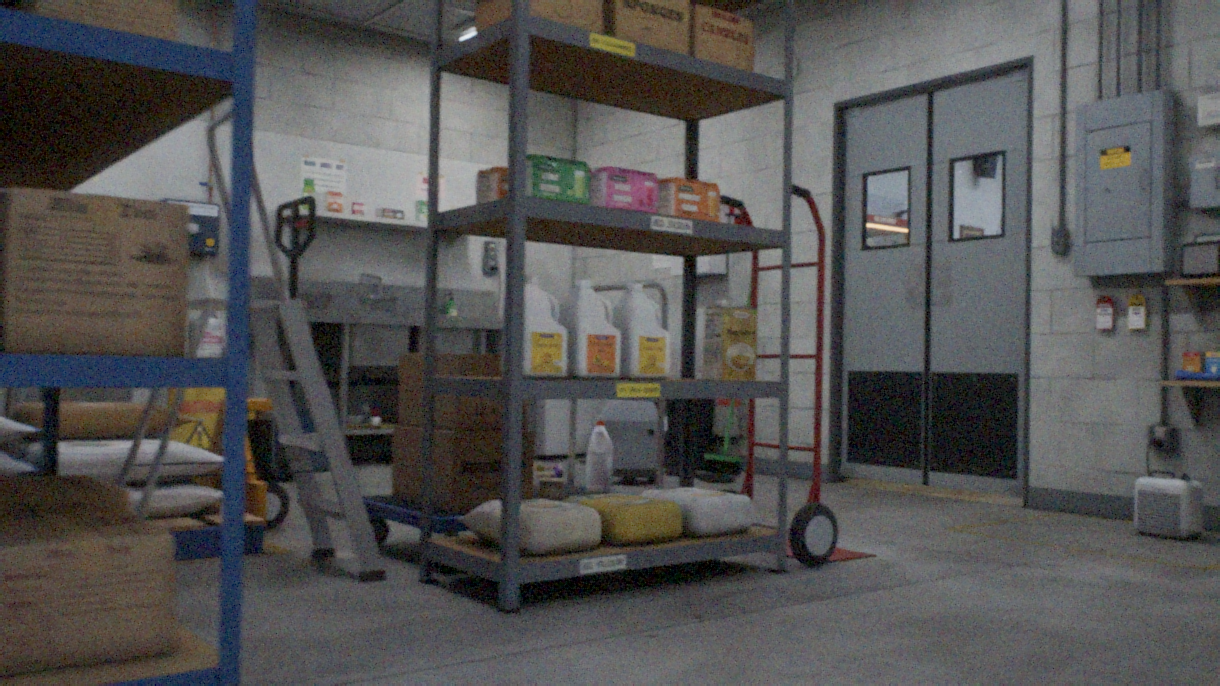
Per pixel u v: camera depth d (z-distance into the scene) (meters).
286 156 6.532
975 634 2.518
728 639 2.431
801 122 6.098
